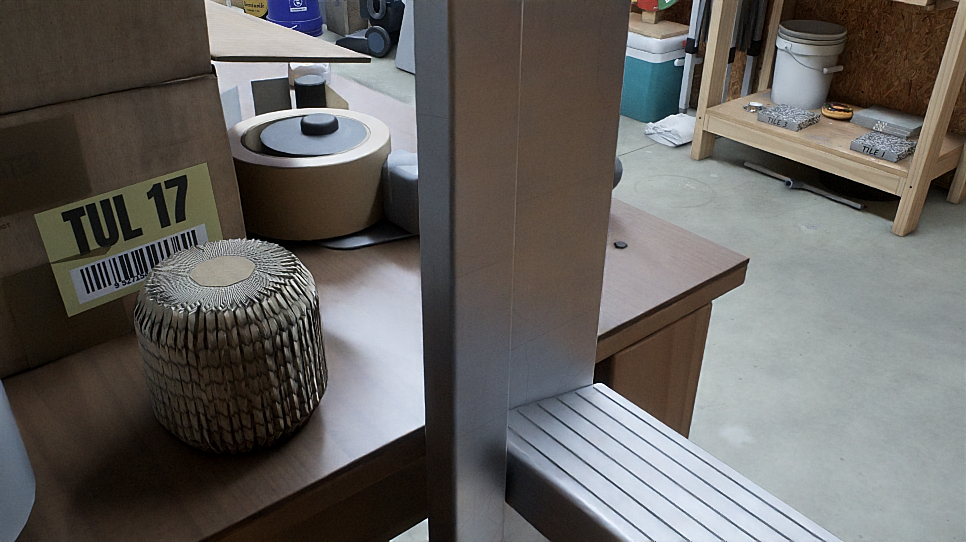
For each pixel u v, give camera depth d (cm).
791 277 227.2
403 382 38.4
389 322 42.8
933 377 188.2
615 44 29.3
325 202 48.4
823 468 161.8
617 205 55.6
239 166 48.0
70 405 36.6
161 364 31.6
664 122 319.8
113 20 35.1
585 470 30.7
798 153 268.0
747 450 166.0
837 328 205.3
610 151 31.6
